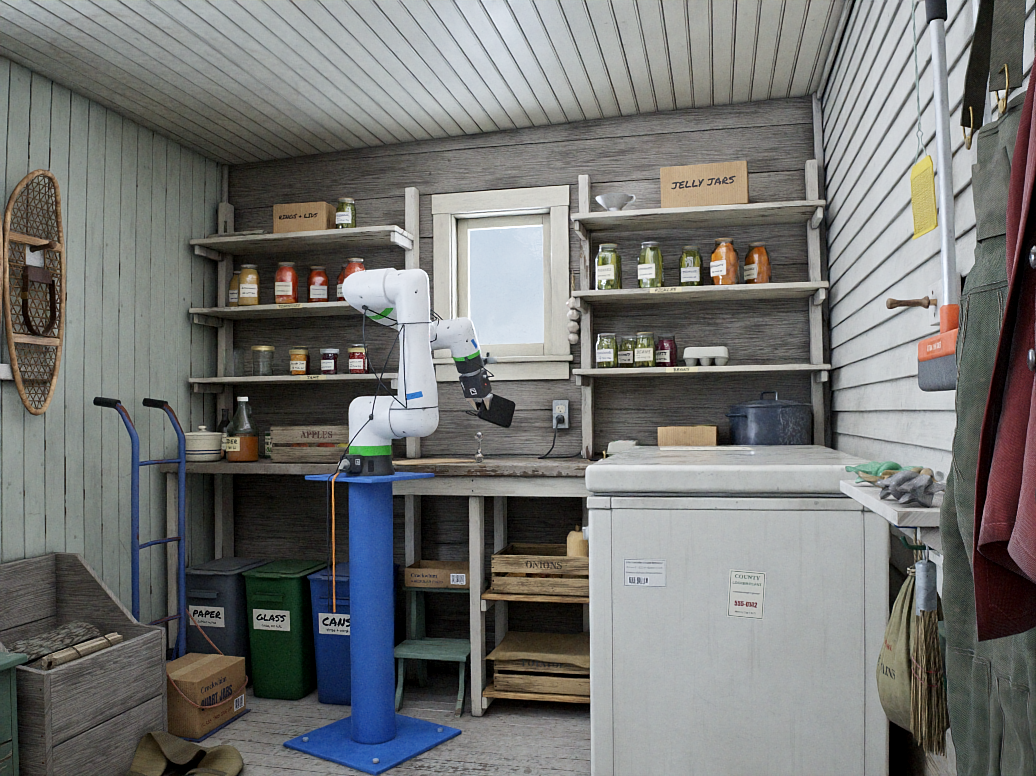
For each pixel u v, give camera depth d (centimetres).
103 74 269.4
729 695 175.8
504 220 350.4
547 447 336.8
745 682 175.2
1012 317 72.7
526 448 338.7
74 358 281.2
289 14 237.9
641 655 180.1
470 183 346.9
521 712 298.5
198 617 319.1
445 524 345.2
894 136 193.8
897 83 190.2
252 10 234.2
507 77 291.4
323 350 329.5
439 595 345.1
